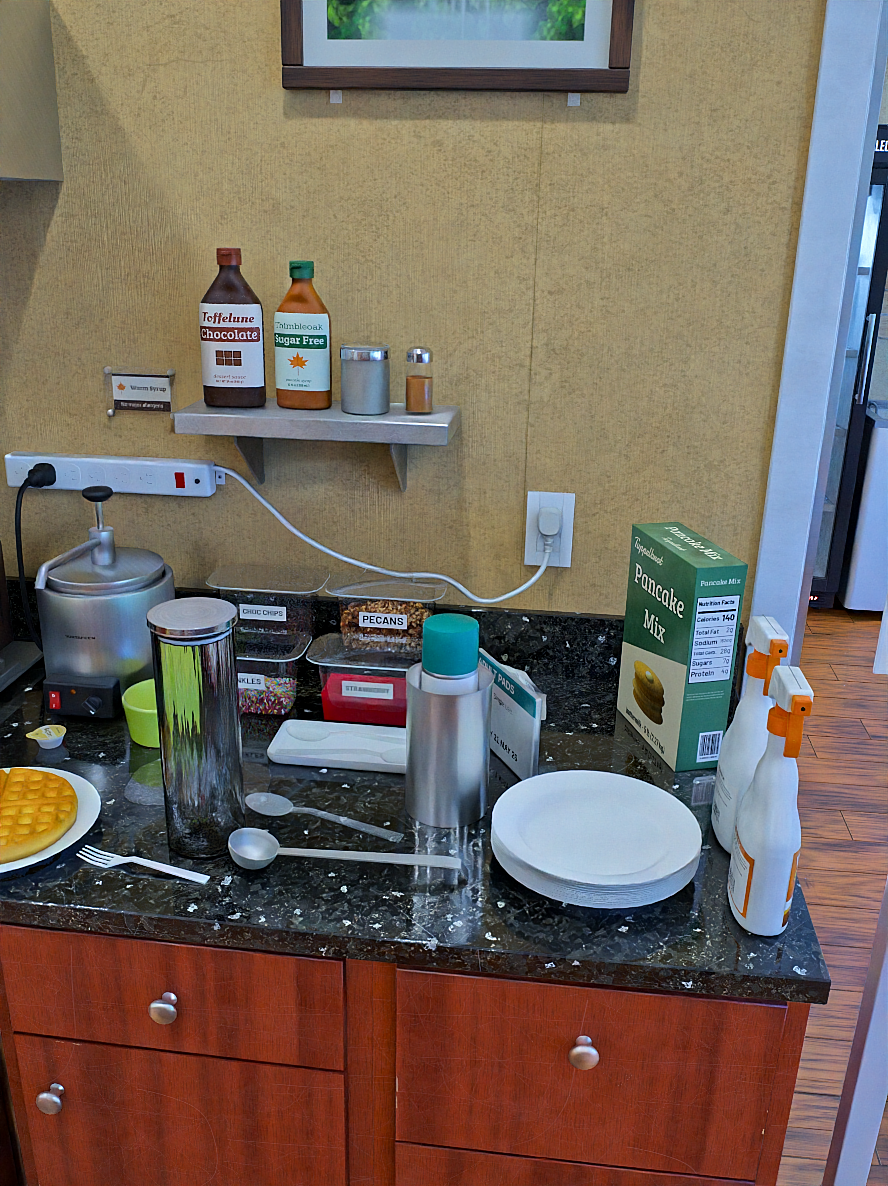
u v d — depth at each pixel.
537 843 1.133
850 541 4.323
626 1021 1.056
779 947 1.021
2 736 1.392
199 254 1.489
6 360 1.578
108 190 1.474
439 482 1.561
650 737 1.407
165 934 1.054
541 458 1.530
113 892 1.081
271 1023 1.114
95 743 1.381
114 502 1.636
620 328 1.454
